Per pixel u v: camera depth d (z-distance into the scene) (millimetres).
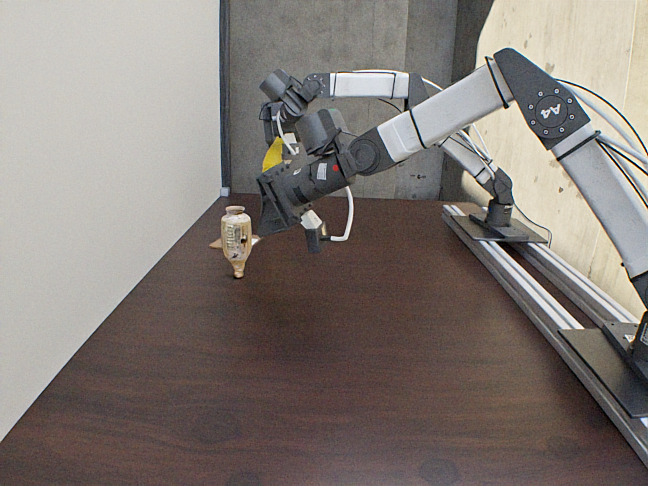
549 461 416
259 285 813
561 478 392
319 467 415
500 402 513
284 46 1484
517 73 462
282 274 866
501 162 2806
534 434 457
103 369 543
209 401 502
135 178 766
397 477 404
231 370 563
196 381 536
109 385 514
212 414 481
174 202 993
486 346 636
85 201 593
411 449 441
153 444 429
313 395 523
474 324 699
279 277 851
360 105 1549
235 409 492
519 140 2517
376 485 395
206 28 1152
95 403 480
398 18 1437
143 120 784
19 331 447
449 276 885
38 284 485
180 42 950
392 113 1554
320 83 955
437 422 480
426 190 4482
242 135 1600
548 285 854
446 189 4202
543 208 2197
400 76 944
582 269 1796
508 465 415
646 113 1360
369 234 1126
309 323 689
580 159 468
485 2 3059
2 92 396
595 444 434
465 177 3600
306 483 395
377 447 443
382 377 561
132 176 753
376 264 933
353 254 985
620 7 1456
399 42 1466
